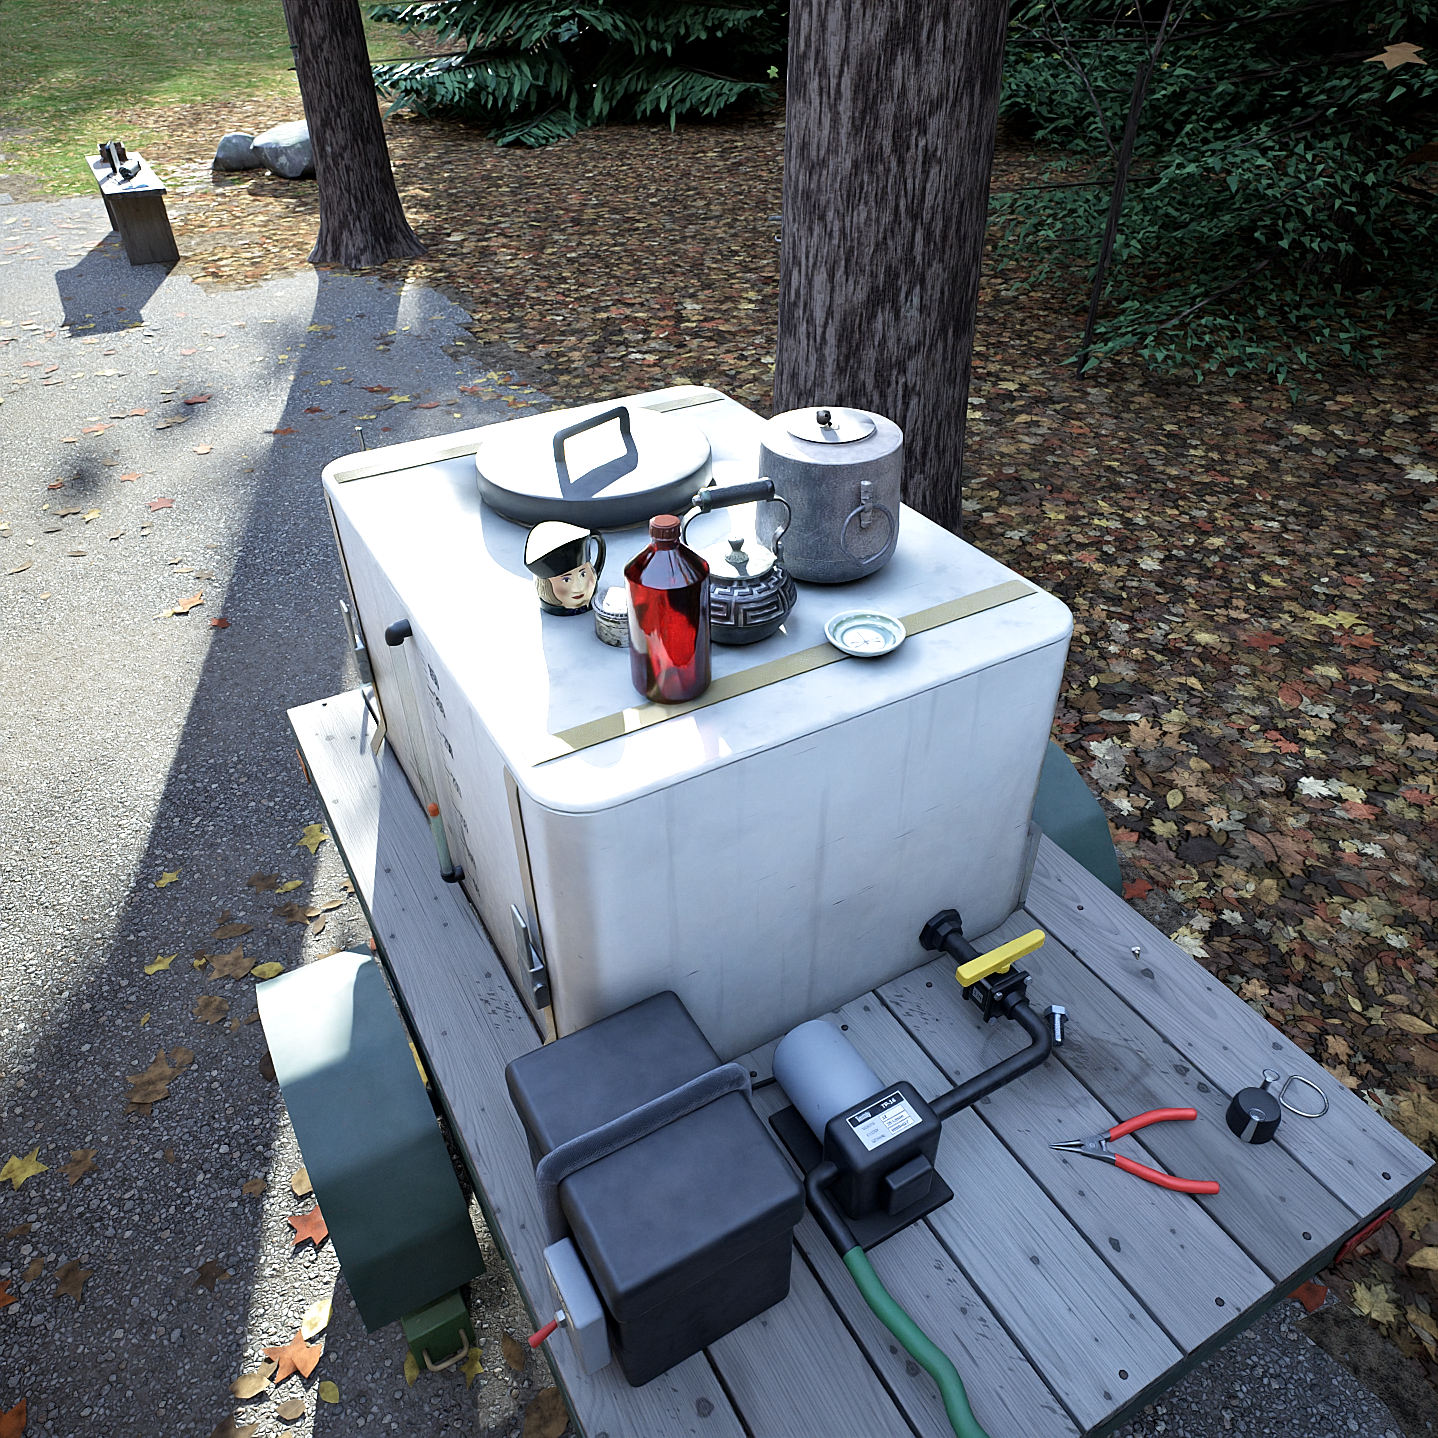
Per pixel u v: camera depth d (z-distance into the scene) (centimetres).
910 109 246.7
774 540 128.0
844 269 267.5
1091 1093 141.1
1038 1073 142.6
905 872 141.4
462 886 178.2
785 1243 111.1
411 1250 143.4
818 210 264.1
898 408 287.9
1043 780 193.2
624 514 152.5
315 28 612.7
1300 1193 128.8
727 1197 104.9
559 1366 114.5
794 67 253.3
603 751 113.7
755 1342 116.1
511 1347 162.5
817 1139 133.8
